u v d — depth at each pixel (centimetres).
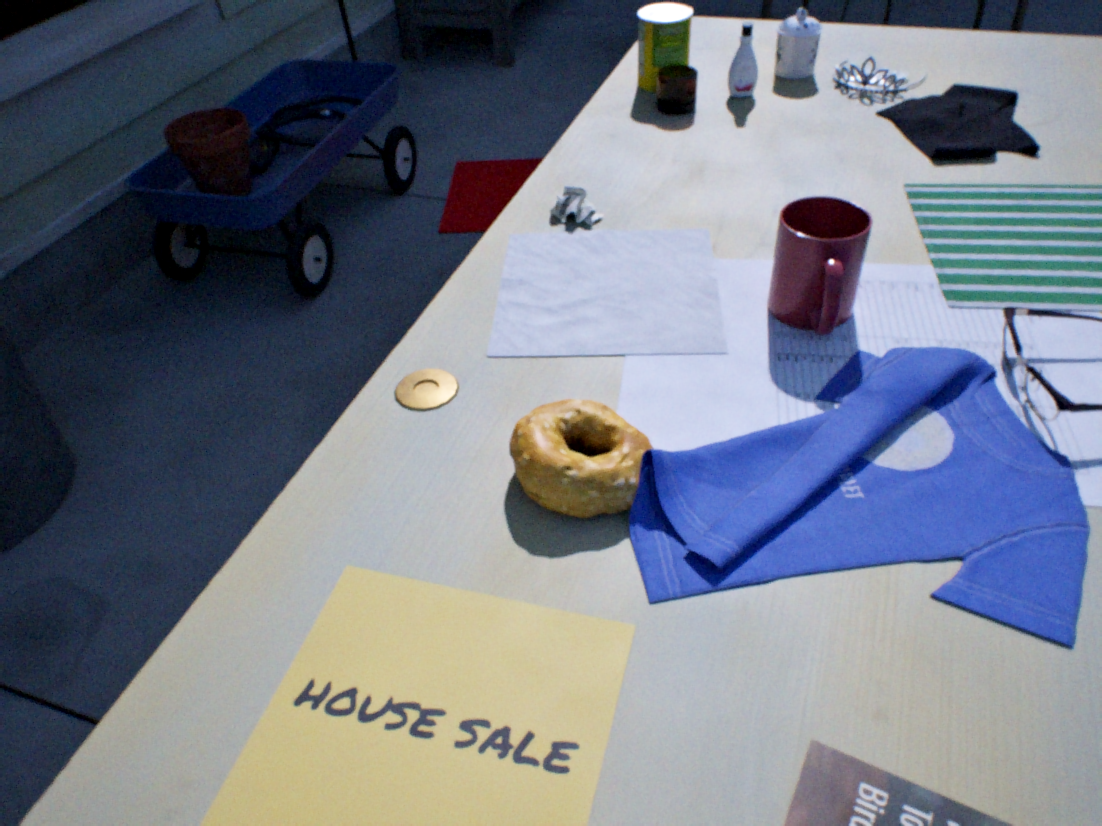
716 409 72.3
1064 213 91.9
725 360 77.1
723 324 80.9
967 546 59.7
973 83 119.3
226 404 195.5
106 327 222.1
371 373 200.7
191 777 51.0
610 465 62.7
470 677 54.7
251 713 53.9
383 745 51.7
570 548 62.2
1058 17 346.4
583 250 92.3
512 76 335.7
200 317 222.8
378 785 49.8
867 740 50.1
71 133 217.2
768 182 101.6
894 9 365.9
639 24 119.7
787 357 76.8
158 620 151.6
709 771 49.3
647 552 61.2
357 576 61.4
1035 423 68.6
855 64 118.2
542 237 95.1
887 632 55.4
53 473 171.7
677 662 54.7
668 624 56.9
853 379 73.7
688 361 77.3
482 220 250.7
